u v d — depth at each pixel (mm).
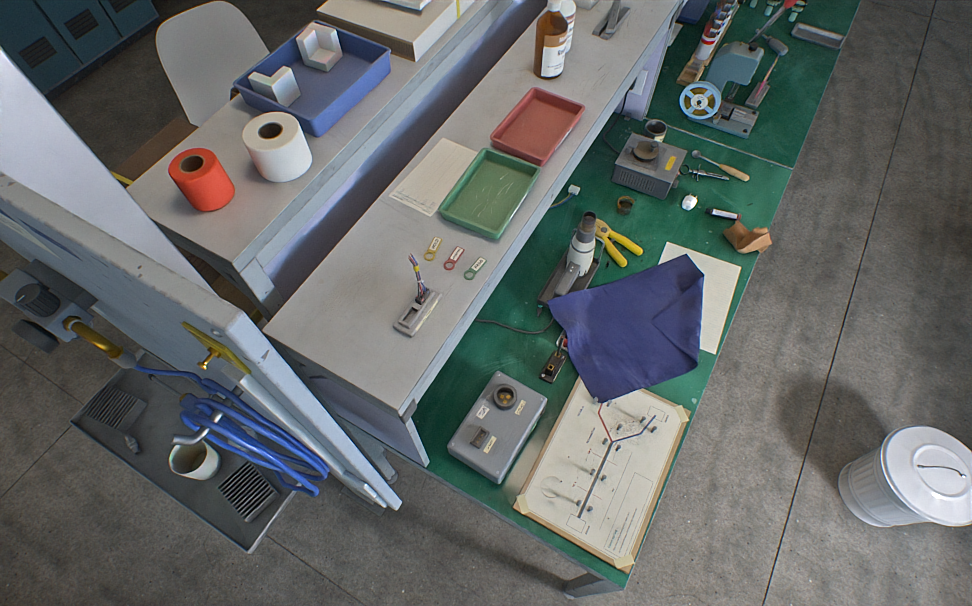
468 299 960
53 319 703
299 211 960
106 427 1093
